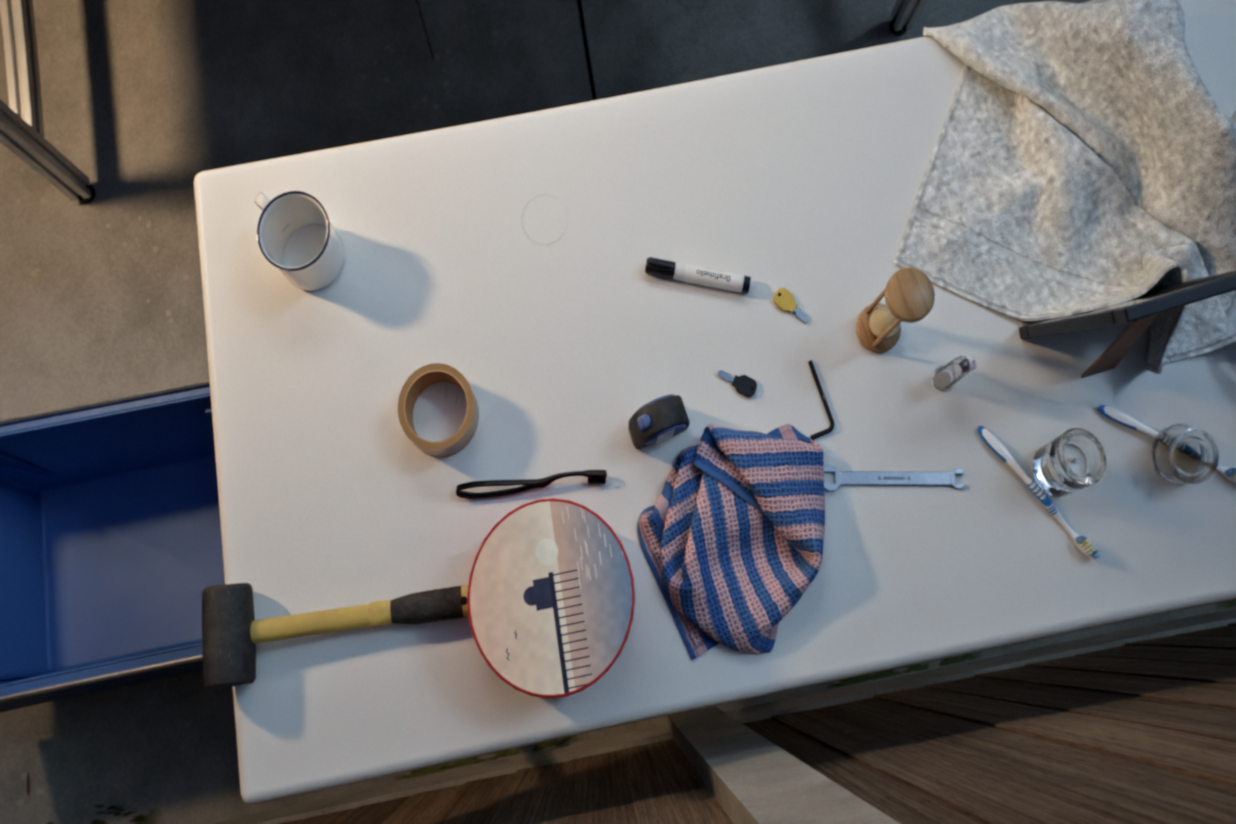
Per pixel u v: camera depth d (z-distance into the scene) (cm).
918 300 104.2
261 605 110.4
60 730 179.1
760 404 114.9
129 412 159.9
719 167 120.5
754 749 112.0
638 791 120.4
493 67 204.1
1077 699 122.3
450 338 116.3
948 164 120.1
